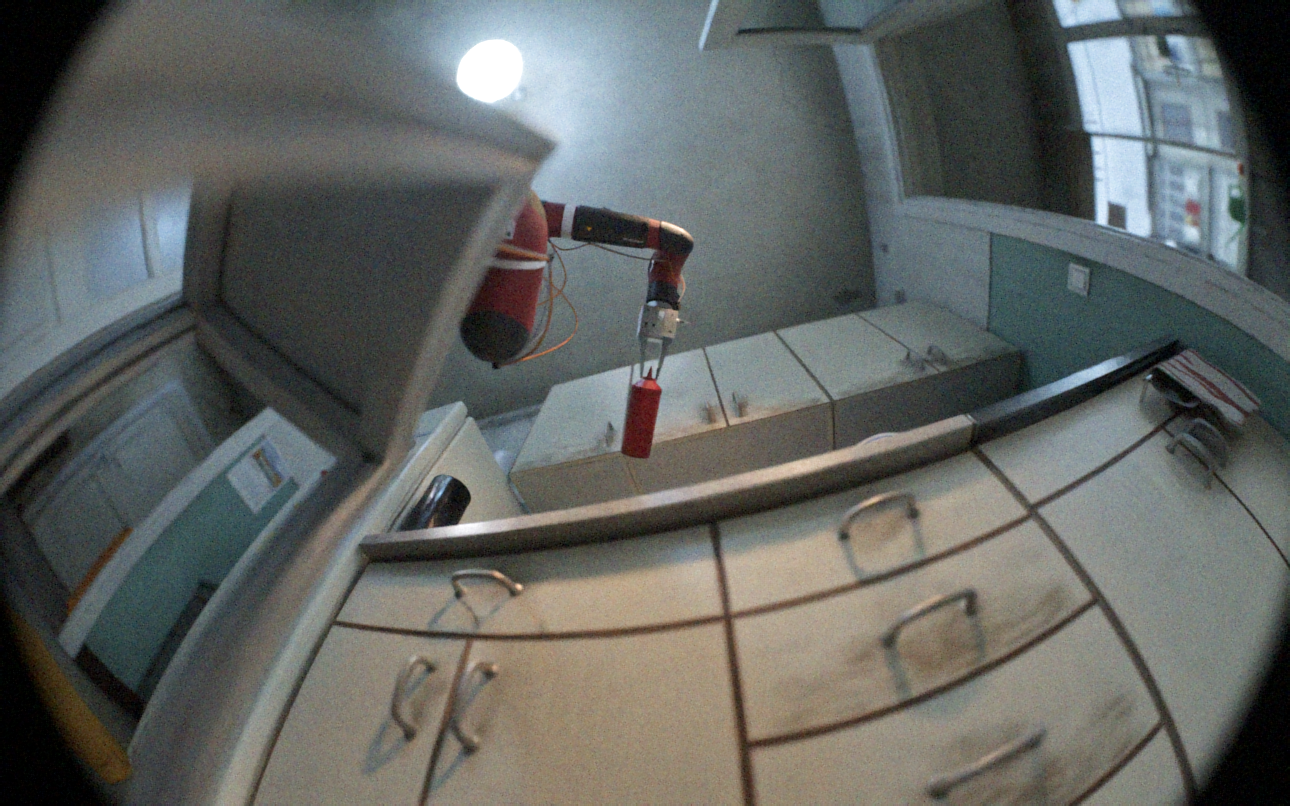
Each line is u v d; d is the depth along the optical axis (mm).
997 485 371
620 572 460
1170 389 271
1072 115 1008
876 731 216
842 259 1969
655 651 353
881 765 188
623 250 1989
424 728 297
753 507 491
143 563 590
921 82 1168
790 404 1122
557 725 296
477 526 548
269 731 255
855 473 465
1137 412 315
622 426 1285
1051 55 875
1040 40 875
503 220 241
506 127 146
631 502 512
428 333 242
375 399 268
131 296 633
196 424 1980
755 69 1487
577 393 1628
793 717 255
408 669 332
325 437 288
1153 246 340
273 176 51
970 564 308
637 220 891
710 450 1154
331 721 294
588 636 386
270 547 178
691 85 1551
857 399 1065
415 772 247
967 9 653
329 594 489
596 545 512
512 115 142
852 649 291
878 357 1206
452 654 390
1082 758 87
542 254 543
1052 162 1368
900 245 1622
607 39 1423
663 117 1641
